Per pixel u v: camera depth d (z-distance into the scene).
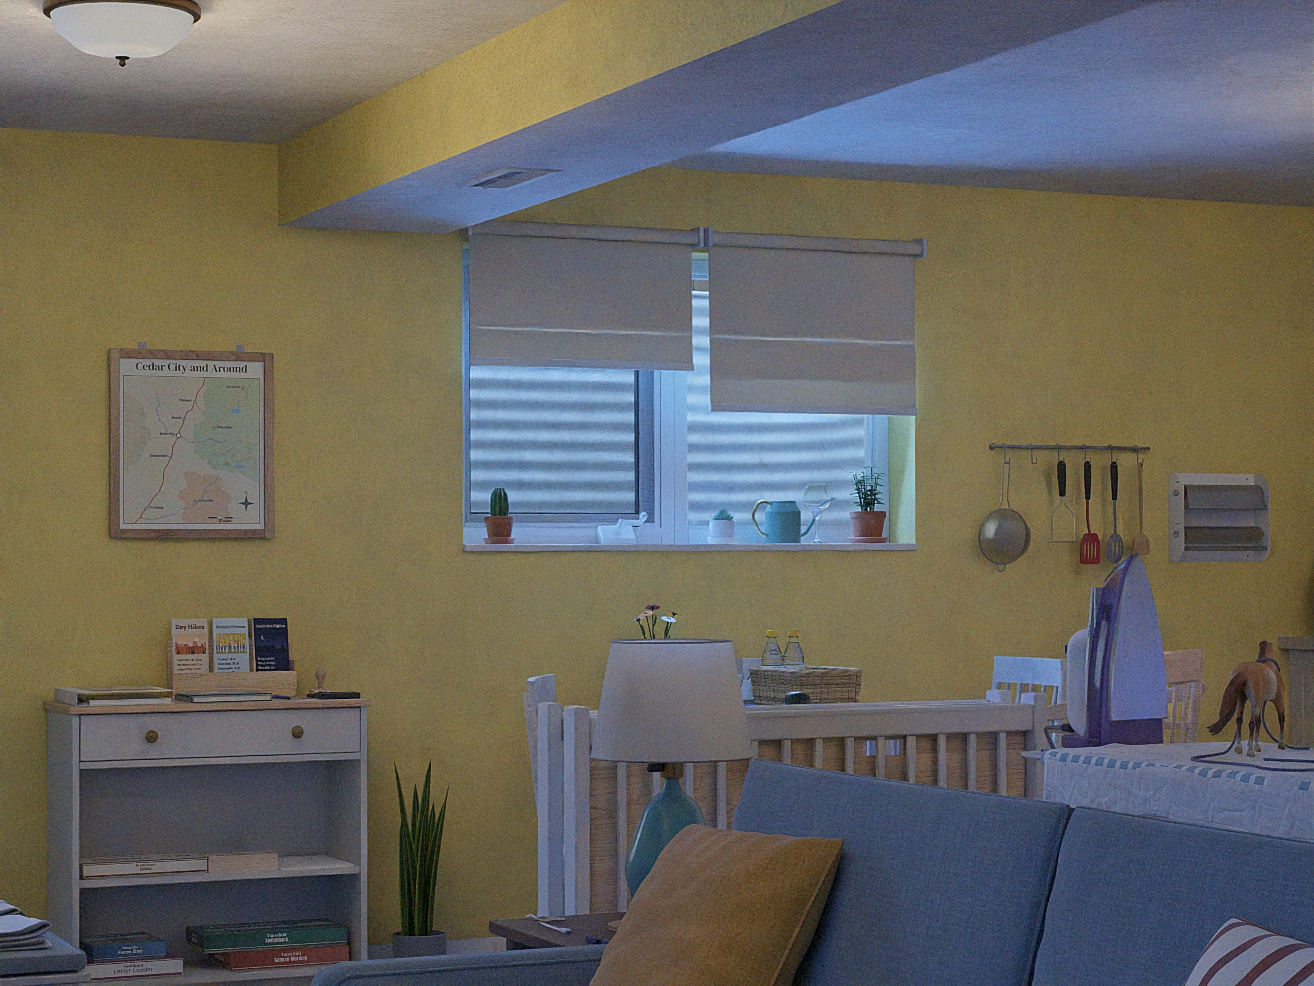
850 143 7.731
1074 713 4.086
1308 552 9.154
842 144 7.749
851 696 7.781
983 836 3.359
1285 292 9.137
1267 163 8.161
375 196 7.086
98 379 7.474
